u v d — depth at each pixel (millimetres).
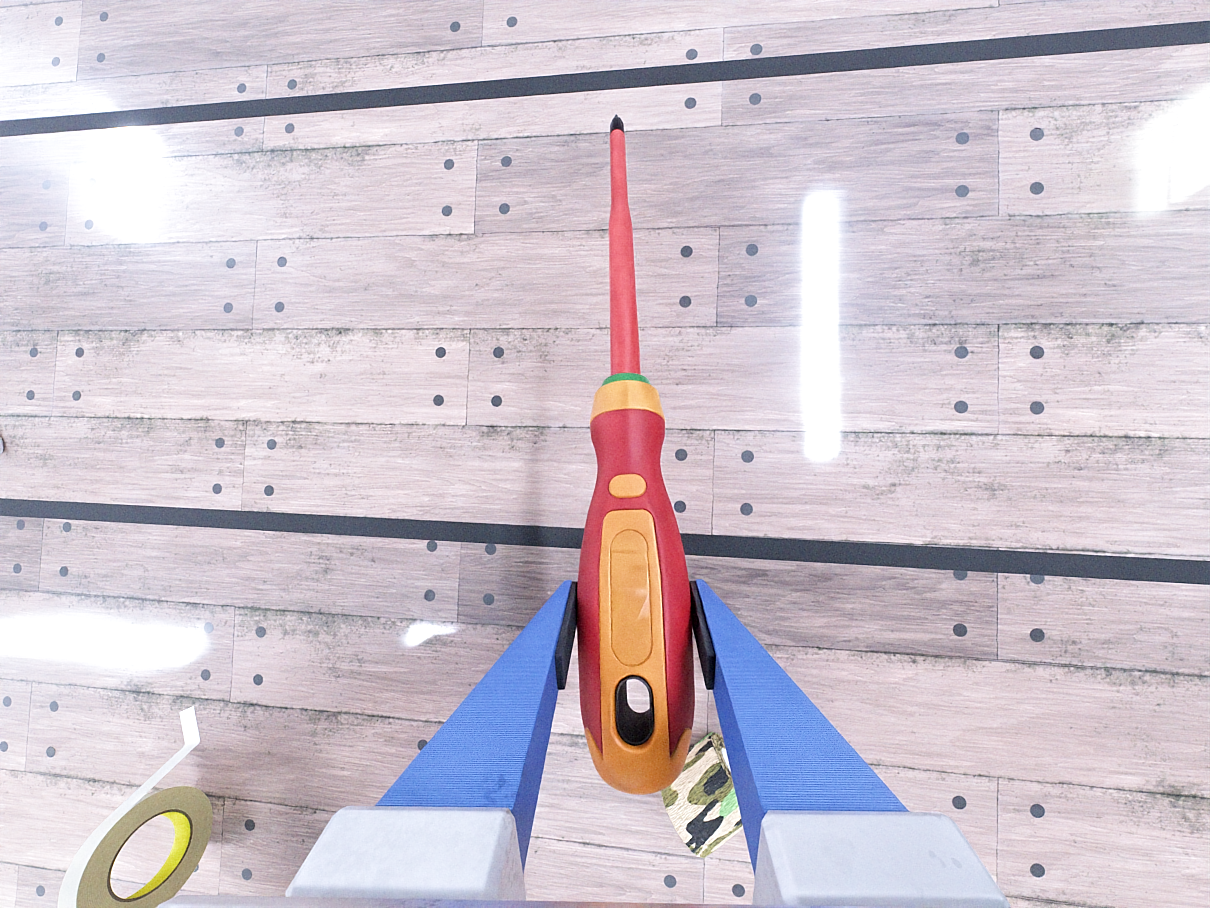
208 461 362
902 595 299
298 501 352
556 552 327
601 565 116
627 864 313
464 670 331
